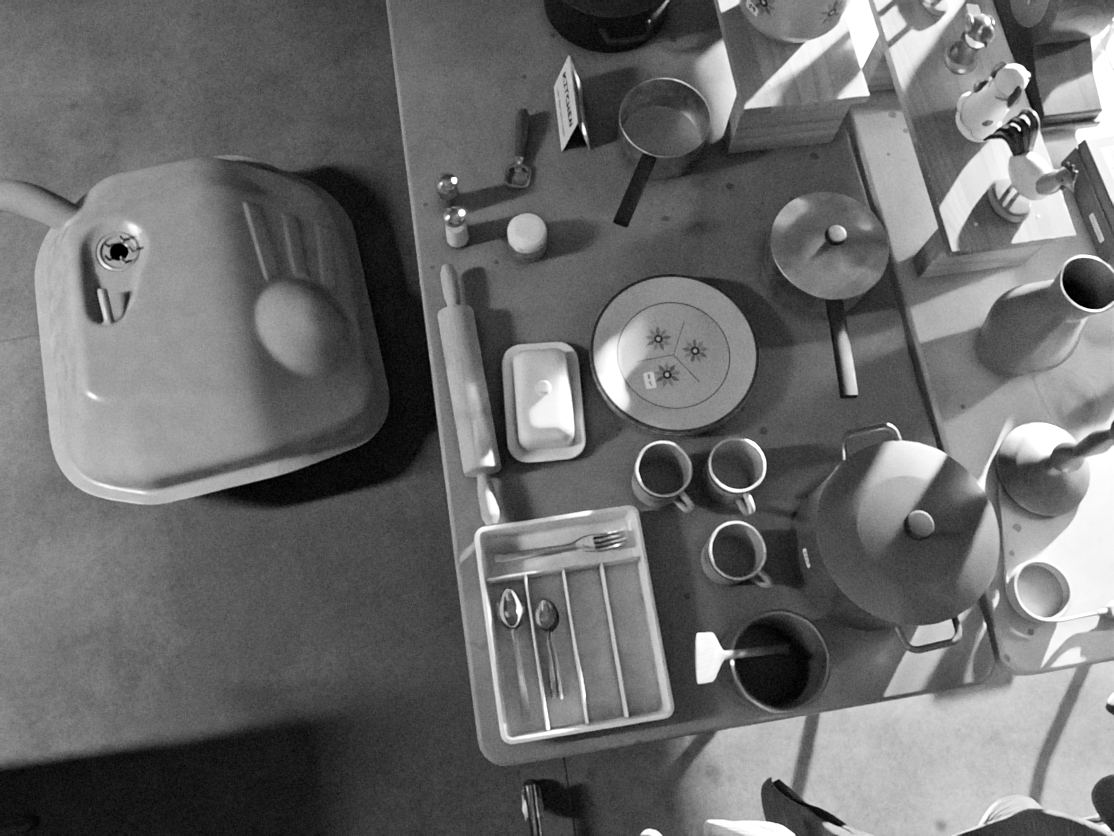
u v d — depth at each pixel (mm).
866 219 1468
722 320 1485
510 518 1416
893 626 1274
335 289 2130
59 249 1971
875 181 1599
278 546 2133
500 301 1518
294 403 1950
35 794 1967
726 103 1638
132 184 2037
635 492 1413
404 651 2072
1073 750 2042
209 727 2016
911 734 2045
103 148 2422
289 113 2464
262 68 2503
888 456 1272
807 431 1466
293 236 2107
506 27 1674
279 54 2517
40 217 1985
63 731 2006
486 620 1327
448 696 2047
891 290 1541
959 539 1232
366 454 2200
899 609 1213
